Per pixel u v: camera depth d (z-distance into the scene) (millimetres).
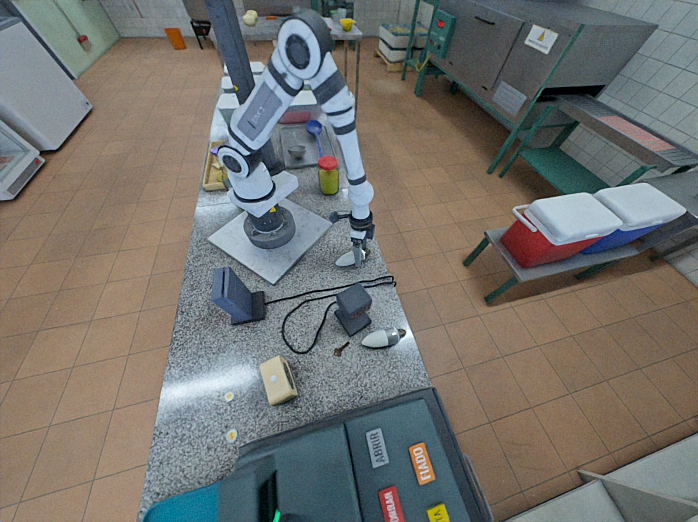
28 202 2035
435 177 2537
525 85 2040
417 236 2034
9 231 1849
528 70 1992
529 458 1200
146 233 1906
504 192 2447
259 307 634
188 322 615
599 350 1540
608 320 1667
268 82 376
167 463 457
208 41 4828
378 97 3657
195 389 530
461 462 410
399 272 1811
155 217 2009
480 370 1432
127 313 1524
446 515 345
